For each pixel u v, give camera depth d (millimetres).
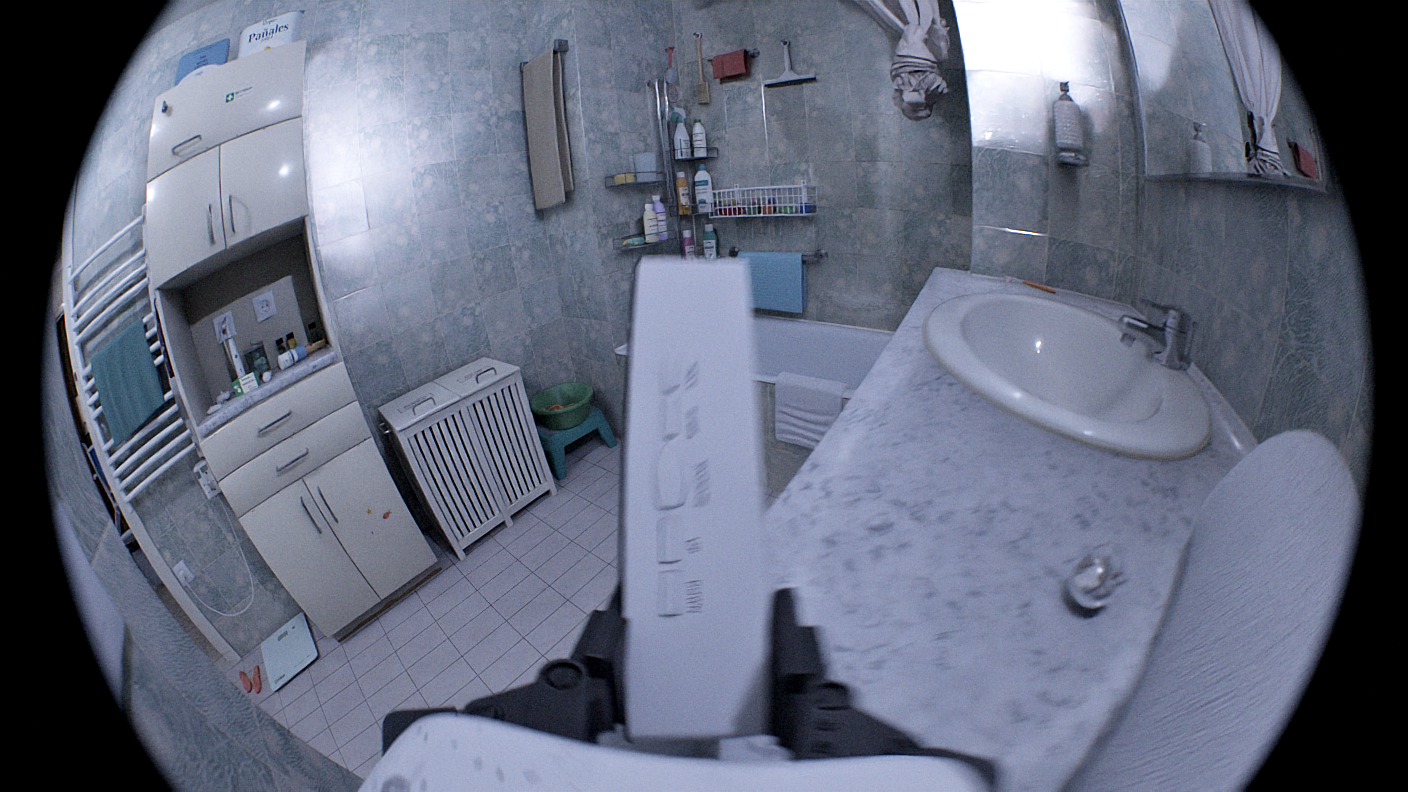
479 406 1352
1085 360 558
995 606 168
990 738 107
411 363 1377
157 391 426
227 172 430
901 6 656
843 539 234
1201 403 256
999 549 201
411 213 1234
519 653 1008
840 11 1209
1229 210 201
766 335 2077
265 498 695
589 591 1237
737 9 1422
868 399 385
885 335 1742
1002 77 635
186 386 474
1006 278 830
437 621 1081
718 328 135
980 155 770
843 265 1765
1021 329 670
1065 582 165
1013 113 667
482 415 1368
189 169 306
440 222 1347
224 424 583
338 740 573
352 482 954
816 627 109
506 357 1752
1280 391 125
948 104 1191
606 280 1717
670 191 1916
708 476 117
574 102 1379
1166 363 346
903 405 368
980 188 809
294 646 801
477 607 1155
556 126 1446
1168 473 204
